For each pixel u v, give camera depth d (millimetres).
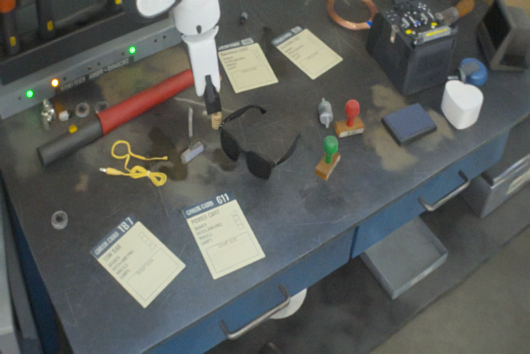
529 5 1814
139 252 1223
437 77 1565
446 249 2174
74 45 1450
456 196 2379
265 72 1558
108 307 1148
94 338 1108
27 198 1276
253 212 1305
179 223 1273
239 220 1288
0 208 1468
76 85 1475
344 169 1394
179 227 1268
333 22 1704
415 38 1467
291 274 1336
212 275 1207
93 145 1376
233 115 1403
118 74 1516
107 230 1248
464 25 1757
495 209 2357
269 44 1625
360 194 1356
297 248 1261
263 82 1536
